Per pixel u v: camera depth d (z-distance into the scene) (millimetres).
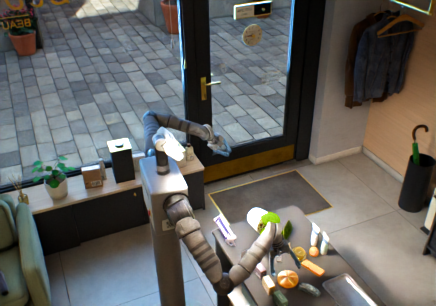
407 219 3921
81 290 3347
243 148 4300
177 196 2187
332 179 4398
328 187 4297
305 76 4142
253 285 2345
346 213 3995
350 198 4161
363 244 3686
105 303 3249
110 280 3419
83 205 3534
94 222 3657
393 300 3235
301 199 4153
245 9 3599
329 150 4578
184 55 3585
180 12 3399
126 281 3409
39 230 3492
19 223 3062
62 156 3365
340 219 3933
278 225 2168
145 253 3639
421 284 3347
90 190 3562
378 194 4202
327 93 4187
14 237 3076
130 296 3296
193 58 3610
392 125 4262
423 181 3799
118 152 3479
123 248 3688
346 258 3565
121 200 3653
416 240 3714
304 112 4355
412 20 3509
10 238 3052
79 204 3515
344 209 4038
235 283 2069
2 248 3076
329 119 4363
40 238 3532
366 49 3611
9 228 3042
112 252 3653
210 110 3939
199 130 2767
